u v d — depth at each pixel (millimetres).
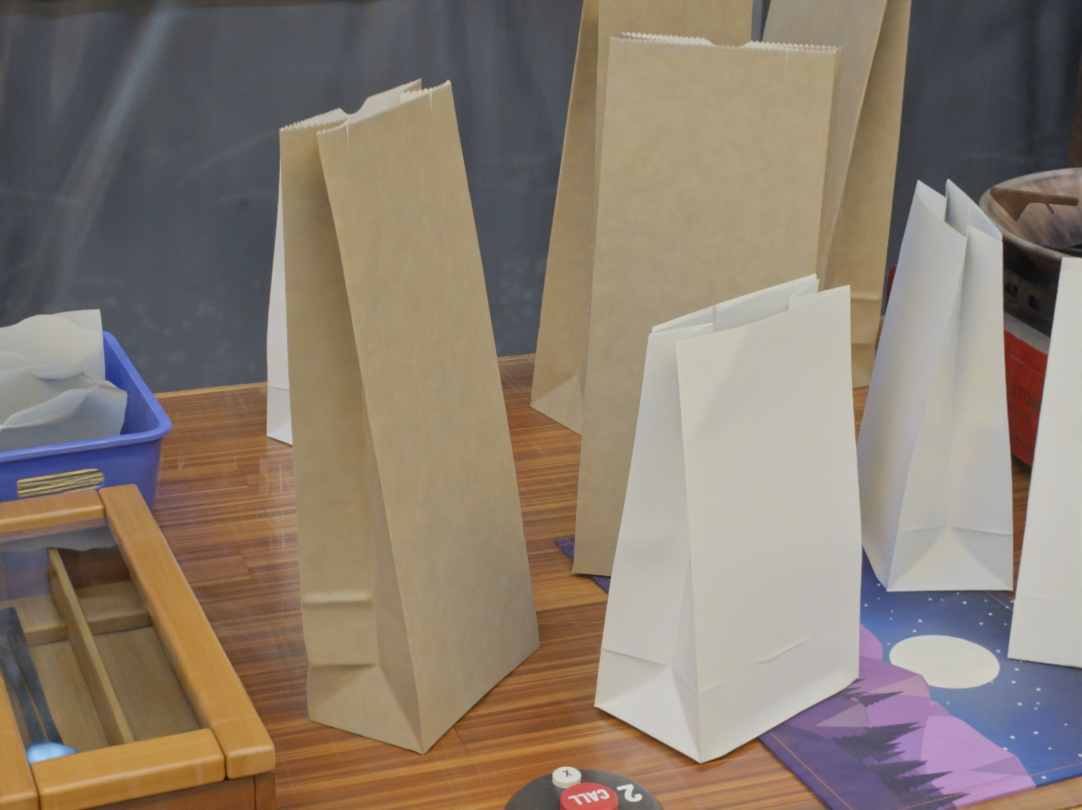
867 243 1337
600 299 1043
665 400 874
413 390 886
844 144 1295
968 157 3416
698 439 859
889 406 1086
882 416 1100
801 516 915
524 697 957
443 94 911
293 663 985
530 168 3125
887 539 1072
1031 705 953
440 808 865
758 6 3078
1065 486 968
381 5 2956
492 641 958
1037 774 895
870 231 1334
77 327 1105
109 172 2899
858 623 965
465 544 930
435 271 902
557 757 906
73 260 2929
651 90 1015
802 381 900
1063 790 887
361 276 846
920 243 1060
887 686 968
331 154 828
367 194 850
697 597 876
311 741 916
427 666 903
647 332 1039
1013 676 980
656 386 868
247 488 1187
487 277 3169
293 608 1041
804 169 1003
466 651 935
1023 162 3460
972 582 1068
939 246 1026
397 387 874
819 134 999
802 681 942
